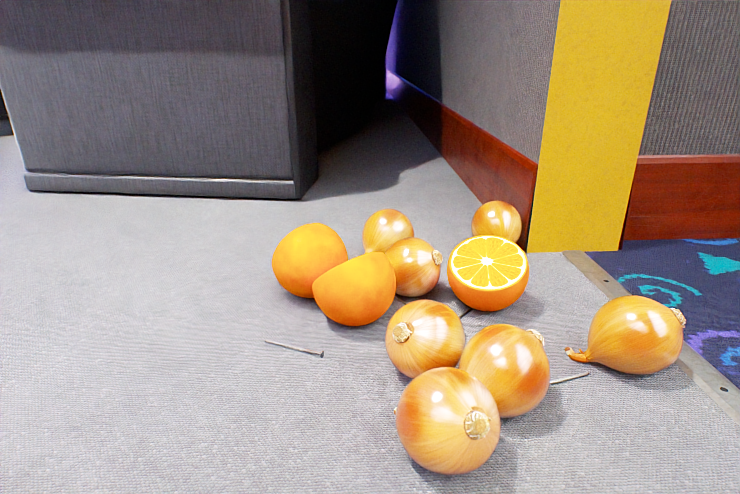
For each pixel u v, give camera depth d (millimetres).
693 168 775
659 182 782
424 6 1749
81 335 560
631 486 366
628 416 434
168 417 436
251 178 1025
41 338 555
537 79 714
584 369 497
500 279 564
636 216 804
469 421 339
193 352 528
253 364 508
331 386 475
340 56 1356
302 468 383
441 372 372
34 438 414
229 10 891
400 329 444
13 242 826
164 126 993
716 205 803
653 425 424
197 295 648
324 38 1237
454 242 816
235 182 1024
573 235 765
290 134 969
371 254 541
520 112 789
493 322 582
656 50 661
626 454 394
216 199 1049
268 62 919
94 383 481
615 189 738
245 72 931
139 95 973
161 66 945
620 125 699
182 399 458
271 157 993
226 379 485
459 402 348
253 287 669
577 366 502
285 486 368
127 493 363
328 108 1399
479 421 338
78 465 387
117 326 578
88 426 426
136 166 1039
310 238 593
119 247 803
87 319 593
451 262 595
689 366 496
